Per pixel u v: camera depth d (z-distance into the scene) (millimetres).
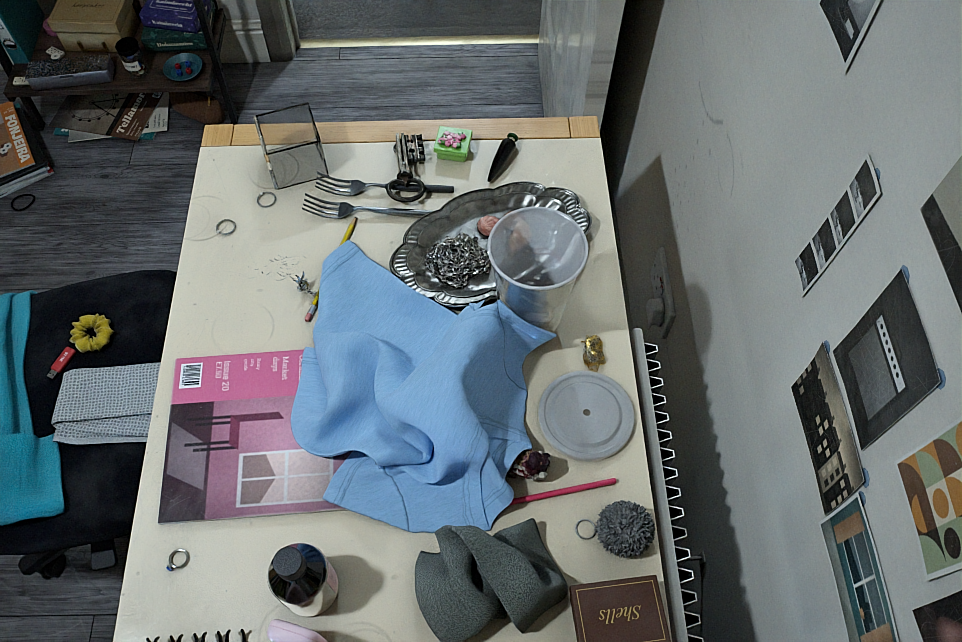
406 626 856
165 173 2125
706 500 1231
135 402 1240
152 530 905
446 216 1105
